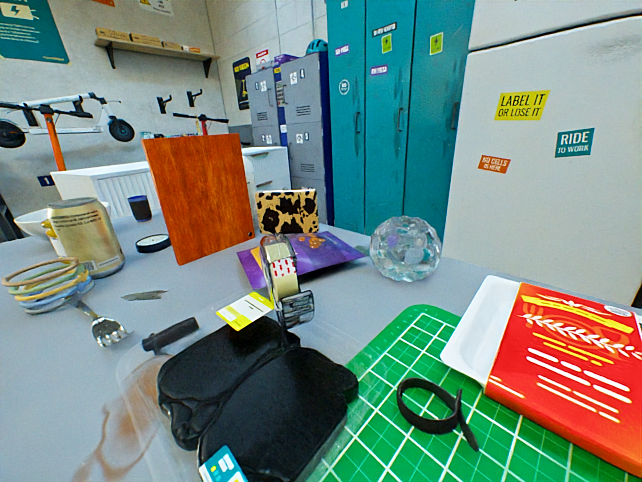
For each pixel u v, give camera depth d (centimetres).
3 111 214.9
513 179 108.6
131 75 287.5
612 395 17.4
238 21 293.1
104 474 17.1
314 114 195.8
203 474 13.6
